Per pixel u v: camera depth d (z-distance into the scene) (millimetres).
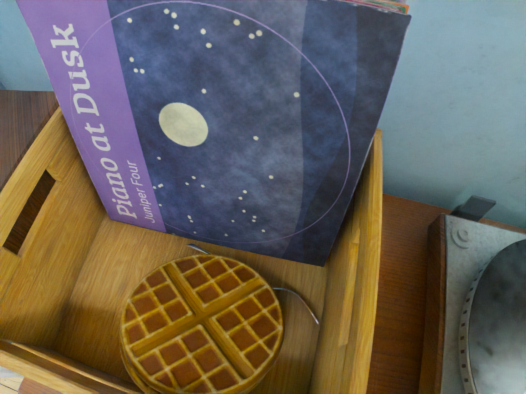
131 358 275
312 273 412
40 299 327
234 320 323
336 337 273
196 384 264
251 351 297
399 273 434
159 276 355
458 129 386
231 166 312
